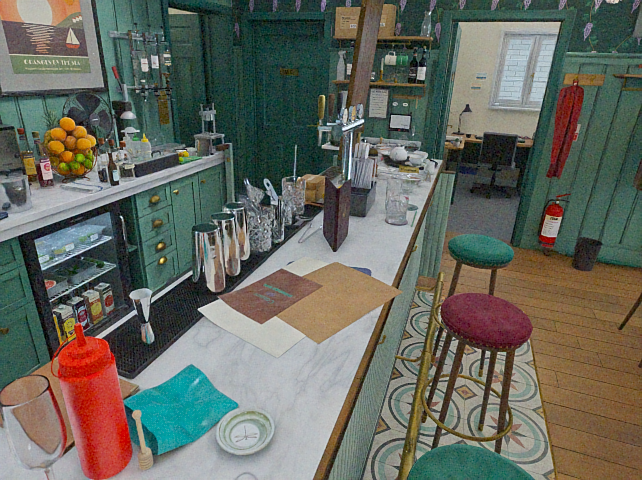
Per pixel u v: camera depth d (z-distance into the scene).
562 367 2.480
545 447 1.946
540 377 2.392
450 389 1.660
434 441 1.755
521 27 5.617
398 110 4.112
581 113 3.595
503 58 5.951
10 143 2.034
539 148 3.781
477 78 6.008
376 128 4.248
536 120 5.940
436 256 3.165
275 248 1.384
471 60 5.958
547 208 3.829
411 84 3.801
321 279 1.208
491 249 2.186
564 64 3.515
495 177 5.827
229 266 1.163
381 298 1.124
